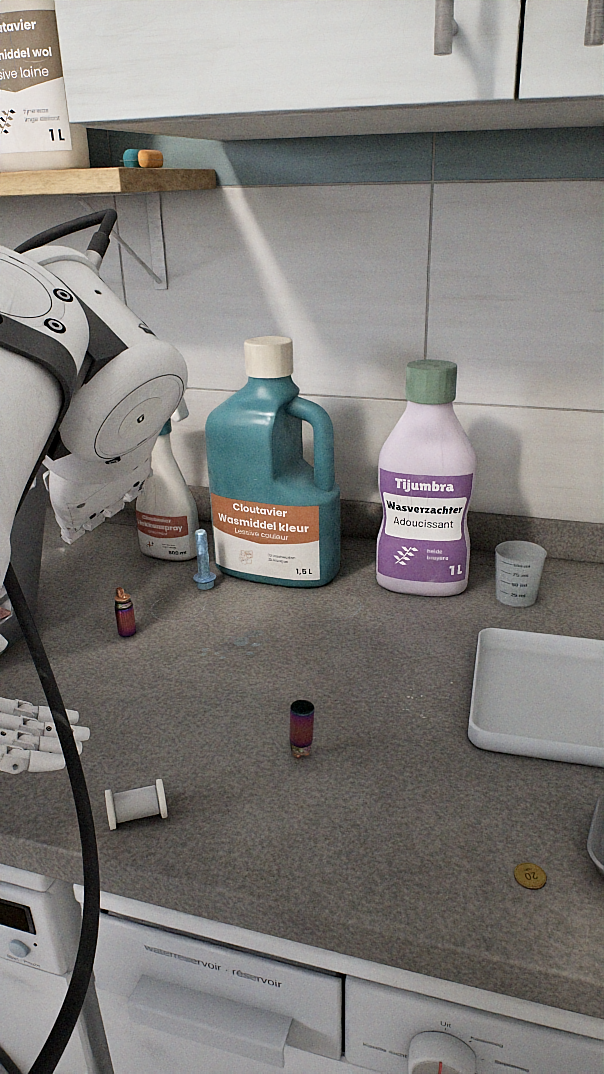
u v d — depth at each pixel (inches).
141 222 38.12
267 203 35.95
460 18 20.28
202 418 41.56
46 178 29.05
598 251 32.68
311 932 20.33
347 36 21.23
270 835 22.50
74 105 24.24
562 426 36.11
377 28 20.94
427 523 33.69
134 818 22.73
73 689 29.30
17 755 19.73
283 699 28.44
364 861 21.55
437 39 19.20
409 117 24.89
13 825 23.05
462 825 22.67
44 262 15.24
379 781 24.43
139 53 23.03
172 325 39.88
